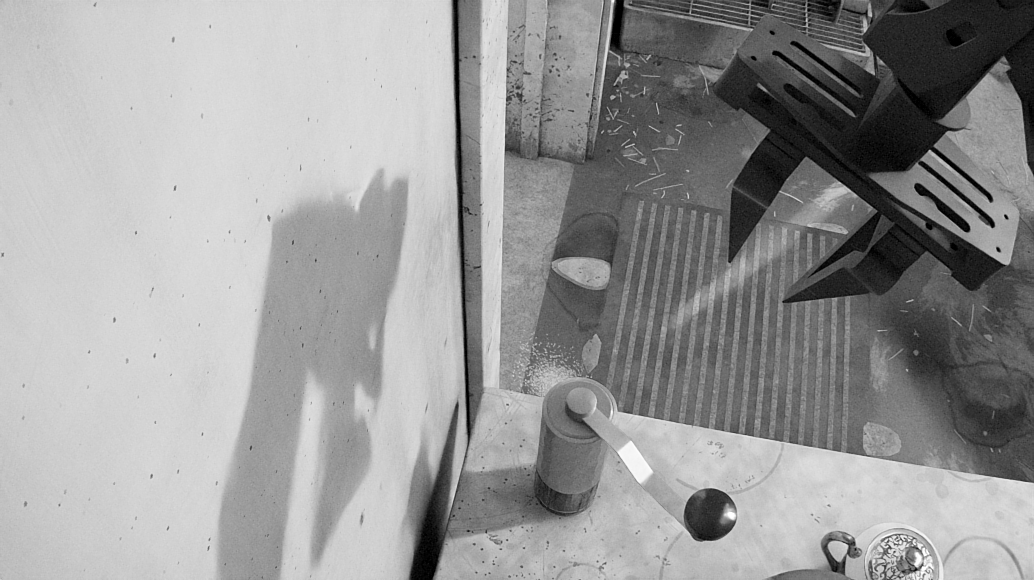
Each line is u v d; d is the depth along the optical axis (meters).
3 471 0.168
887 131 0.366
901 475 0.771
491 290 0.782
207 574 0.295
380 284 0.470
